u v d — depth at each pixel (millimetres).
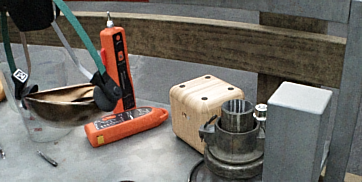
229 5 583
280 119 237
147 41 807
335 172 671
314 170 253
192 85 642
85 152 675
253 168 519
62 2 387
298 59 675
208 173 581
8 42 445
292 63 685
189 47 768
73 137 718
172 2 626
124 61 704
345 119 603
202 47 754
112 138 691
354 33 514
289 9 542
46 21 396
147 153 664
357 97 571
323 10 519
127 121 694
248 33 690
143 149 674
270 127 244
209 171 583
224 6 588
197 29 734
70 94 550
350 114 593
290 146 245
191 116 616
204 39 741
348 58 541
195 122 613
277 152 253
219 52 743
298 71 689
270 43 682
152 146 681
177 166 631
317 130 229
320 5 516
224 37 718
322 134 244
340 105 593
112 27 653
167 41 783
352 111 589
